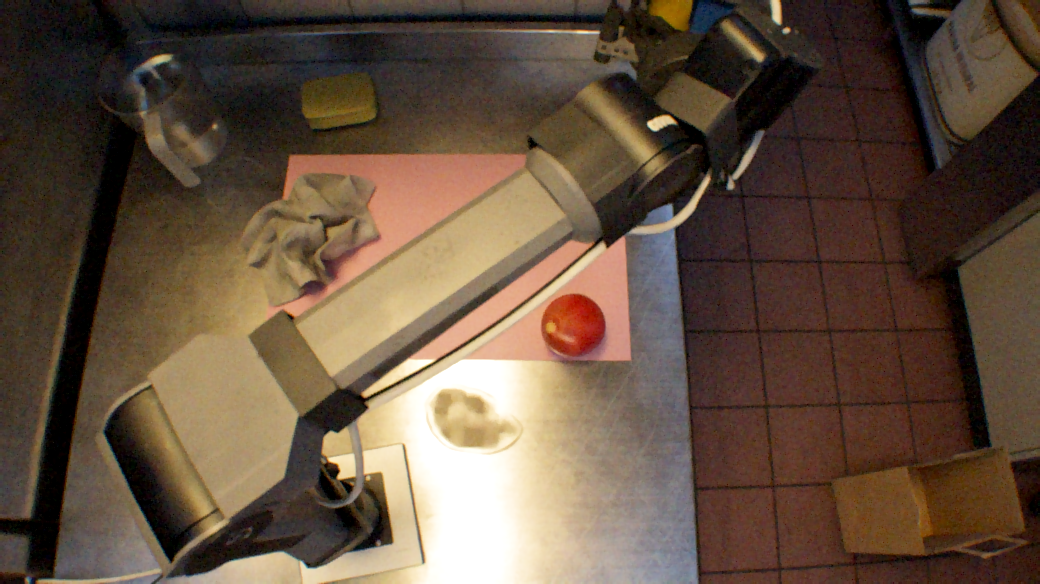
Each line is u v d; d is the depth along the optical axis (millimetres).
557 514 707
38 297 697
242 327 773
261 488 276
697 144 348
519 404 748
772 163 1895
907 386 1672
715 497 1575
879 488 1361
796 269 1783
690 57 337
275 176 843
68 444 745
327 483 566
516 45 880
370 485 698
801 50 337
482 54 898
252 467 279
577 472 723
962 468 1413
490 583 682
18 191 659
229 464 280
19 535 646
